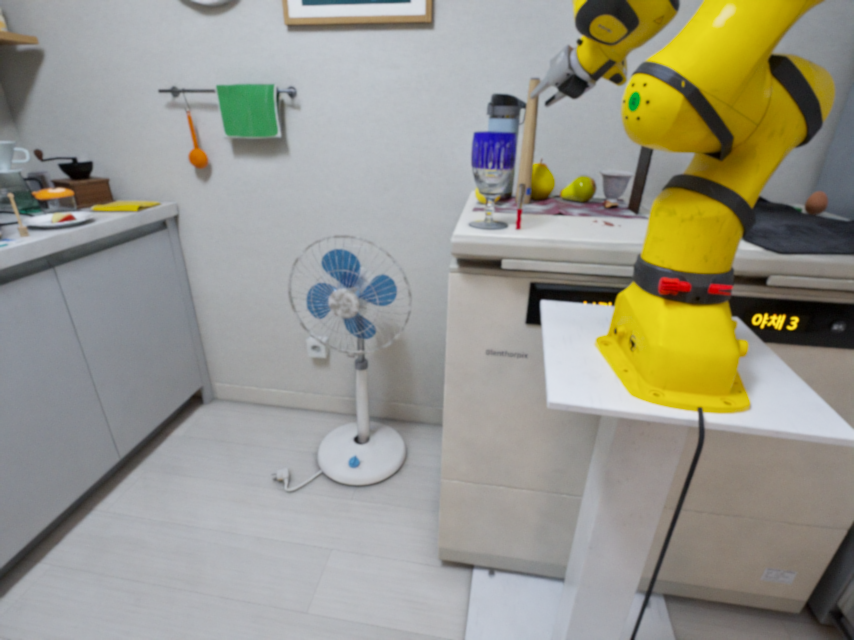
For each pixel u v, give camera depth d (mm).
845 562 1041
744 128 493
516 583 1211
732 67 450
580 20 783
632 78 506
